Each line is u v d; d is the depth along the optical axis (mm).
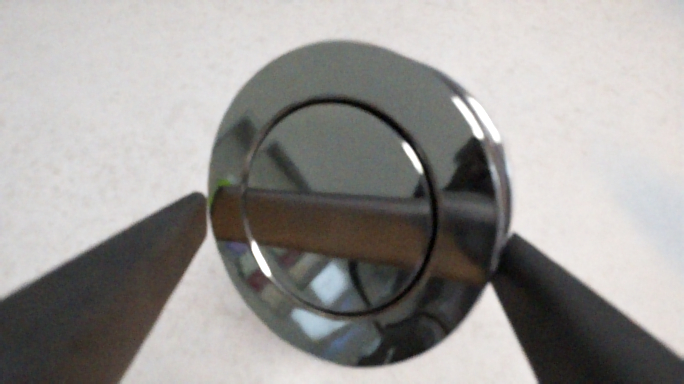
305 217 99
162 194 229
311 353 103
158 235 84
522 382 188
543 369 79
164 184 232
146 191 230
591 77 269
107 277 68
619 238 219
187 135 247
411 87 83
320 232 97
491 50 279
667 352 65
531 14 295
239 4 298
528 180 234
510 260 97
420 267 89
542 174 236
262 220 105
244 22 290
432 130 82
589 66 273
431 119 82
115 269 71
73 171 236
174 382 187
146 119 252
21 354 51
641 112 256
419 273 91
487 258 80
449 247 84
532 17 293
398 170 86
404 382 187
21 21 289
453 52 278
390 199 88
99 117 253
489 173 78
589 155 242
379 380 188
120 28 286
